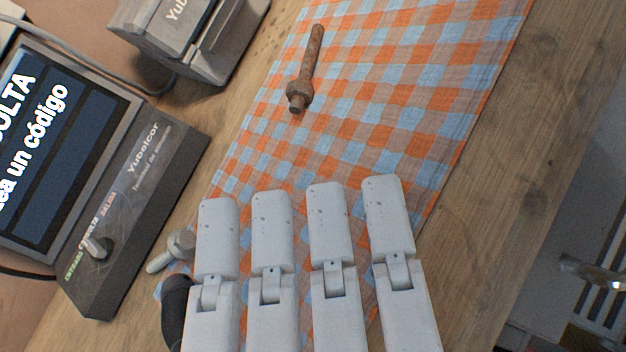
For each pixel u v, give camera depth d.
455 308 0.186
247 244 0.314
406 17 0.291
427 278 0.202
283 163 0.324
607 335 0.669
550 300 0.262
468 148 0.215
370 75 0.293
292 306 0.122
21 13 0.464
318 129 0.310
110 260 0.411
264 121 0.371
